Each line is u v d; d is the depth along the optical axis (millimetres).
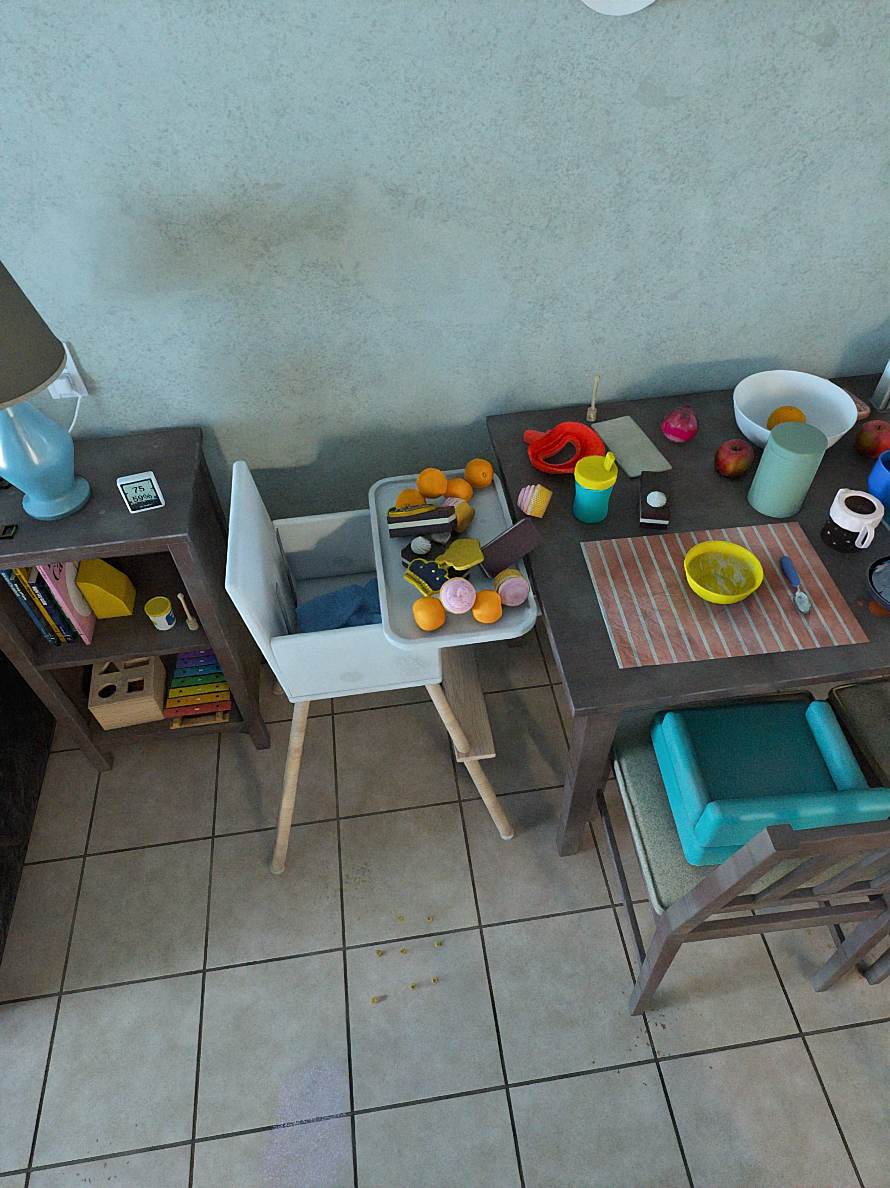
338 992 1601
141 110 1177
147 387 1532
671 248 1470
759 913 1684
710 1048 1517
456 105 1234
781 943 1642
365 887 1745
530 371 1633
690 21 1193
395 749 1979
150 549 1416
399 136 1256
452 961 1635
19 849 1710
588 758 1403
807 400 1610
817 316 1632
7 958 1663
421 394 1637
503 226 1392
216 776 1944
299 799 1893
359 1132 1440
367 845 1811
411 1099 1472
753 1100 1457
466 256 1424
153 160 1231
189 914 1715
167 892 1749
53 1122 1463
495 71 1206
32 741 1827
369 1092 1482
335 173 1284
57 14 1077
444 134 1263
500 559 1343
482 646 2193
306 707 1484
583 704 1177
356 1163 1410
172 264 1358
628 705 1182
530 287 1488
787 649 1233
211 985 1617
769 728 1373
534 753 1961
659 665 1222
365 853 1798
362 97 1206
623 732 1478
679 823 1302
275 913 1712
